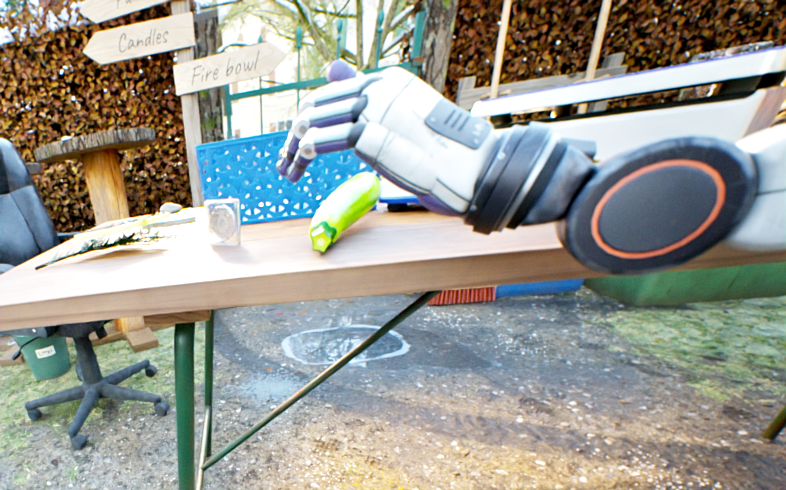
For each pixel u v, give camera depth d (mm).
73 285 401
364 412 1390
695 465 972
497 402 1323
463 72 1900
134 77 2242
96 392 1623
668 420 1123
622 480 971
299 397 779
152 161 2517
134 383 1844
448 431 1236
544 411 1245
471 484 1041
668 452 1022
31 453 1480
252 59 1722
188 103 1911
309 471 1179
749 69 255
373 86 246
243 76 1768
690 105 284
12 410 1798
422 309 2102
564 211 215
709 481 925
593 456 1053
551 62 1827
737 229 181
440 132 237
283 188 546
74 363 2156
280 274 328
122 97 2168
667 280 1681
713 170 175
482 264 301
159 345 2192
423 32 1826
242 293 342
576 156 204
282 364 1790
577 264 291
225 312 2500
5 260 1397
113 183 1905
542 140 214
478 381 1447
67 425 1613
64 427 1604
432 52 1825
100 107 2346
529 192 225
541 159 216
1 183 1391
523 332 1720
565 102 333
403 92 244
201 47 1938
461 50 1864
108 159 1847
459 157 236
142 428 1514
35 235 1508
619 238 202
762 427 1042
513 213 234
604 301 1870
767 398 1134
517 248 295
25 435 1592
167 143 2305
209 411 1139
